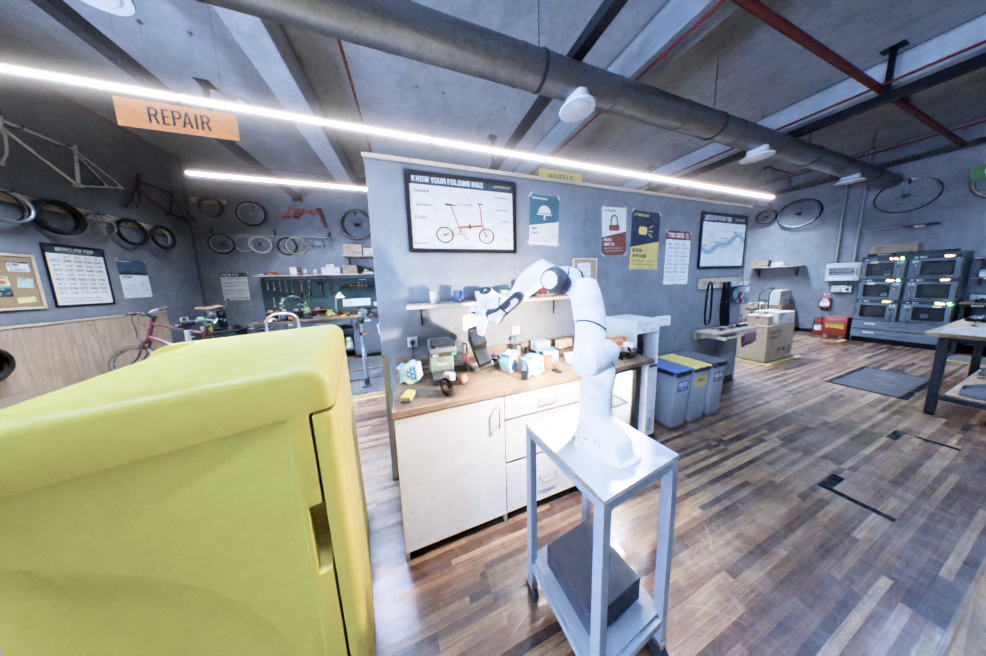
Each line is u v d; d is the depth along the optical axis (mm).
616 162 4706
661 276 2457
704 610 988
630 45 2316
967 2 2066
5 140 2202
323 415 617
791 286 5651
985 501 1401
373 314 4596
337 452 648
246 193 4379
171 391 483
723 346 2987
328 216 4853
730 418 2293
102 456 434
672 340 2629
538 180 1857
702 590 1051
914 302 4076
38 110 2501
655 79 2756
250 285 4540
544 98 2298
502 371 1509
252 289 4557
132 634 494
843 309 4993
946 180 3962
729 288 2723
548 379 1362
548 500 1507
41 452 400
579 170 4994
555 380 1358
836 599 1007
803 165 3368
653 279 2421
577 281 815
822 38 2340
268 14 1288
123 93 2685
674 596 1035
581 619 822
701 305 2742
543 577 959
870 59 2595
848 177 3810
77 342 2657
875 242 4600
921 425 2092
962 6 2097
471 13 2013
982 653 505
